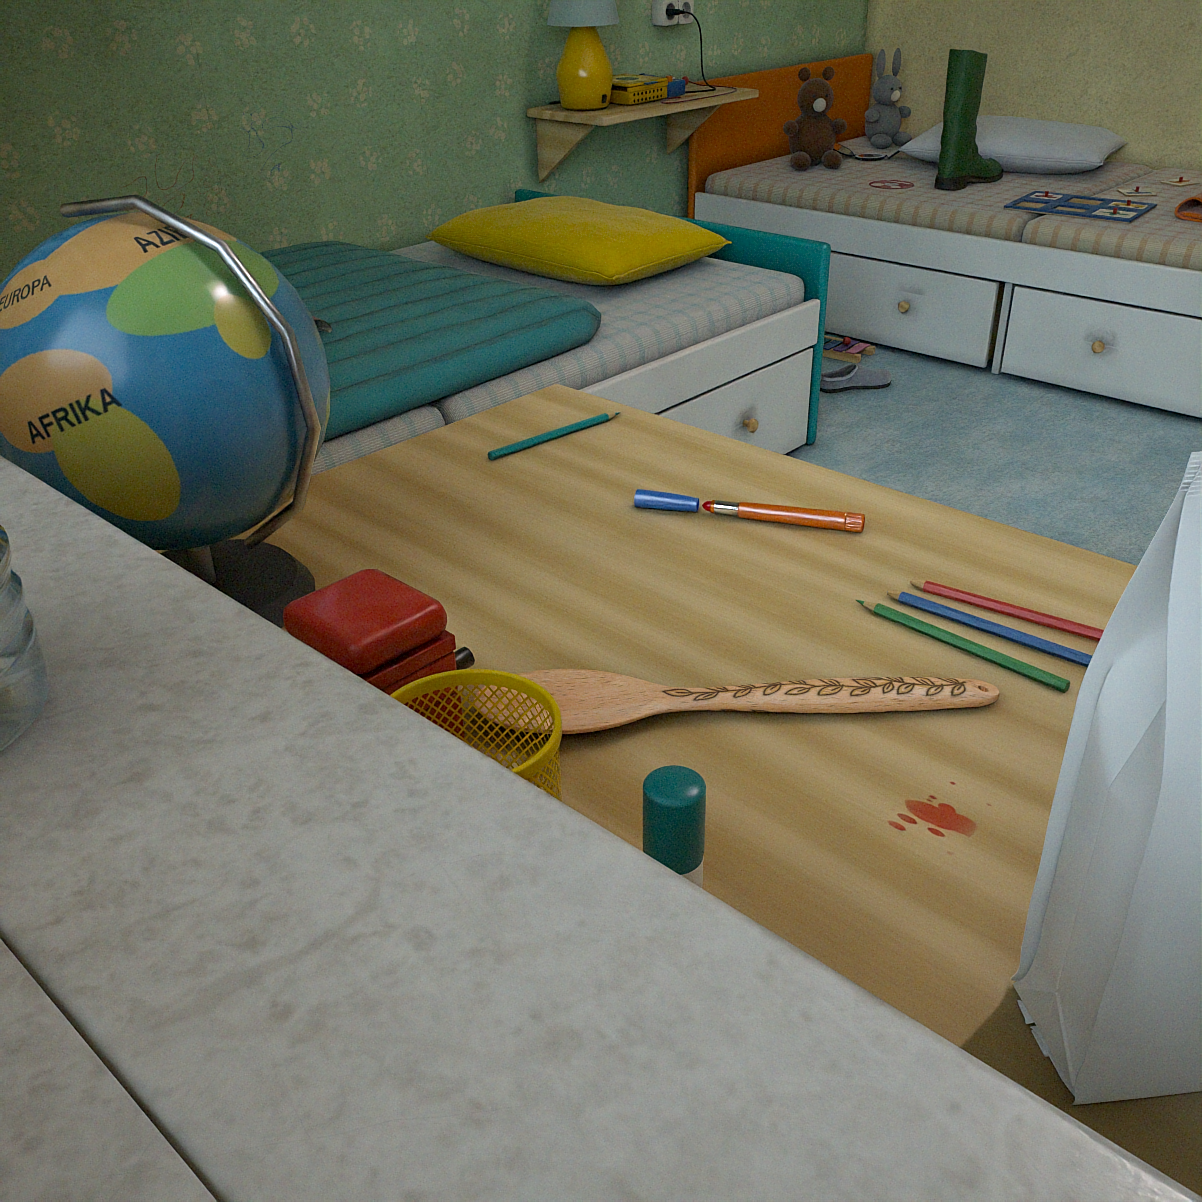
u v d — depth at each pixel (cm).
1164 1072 42.5
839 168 332.5
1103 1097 43.1
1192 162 325.2
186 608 31.9
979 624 71.8
